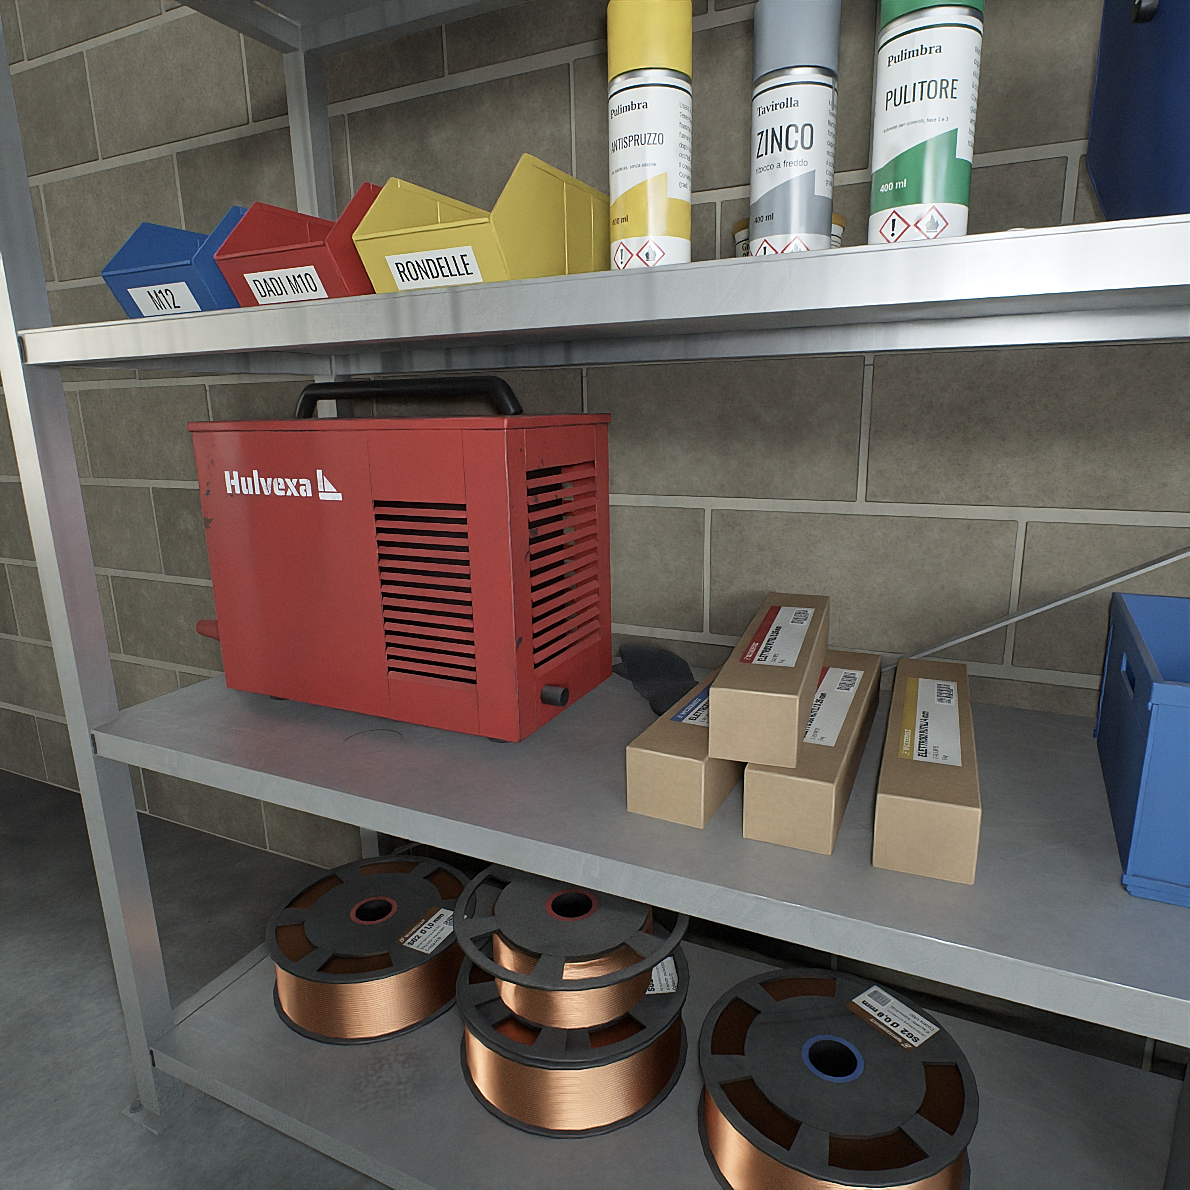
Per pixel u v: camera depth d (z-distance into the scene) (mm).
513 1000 957
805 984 1009
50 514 883
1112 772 710
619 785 779
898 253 466
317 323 663
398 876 1251
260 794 834
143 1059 1061
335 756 857
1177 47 515
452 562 869
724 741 677
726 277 512
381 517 898
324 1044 1049
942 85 501
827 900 592
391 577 859
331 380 1249
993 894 595
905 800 611
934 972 555
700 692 841
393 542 899
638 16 570
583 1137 906
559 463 859
